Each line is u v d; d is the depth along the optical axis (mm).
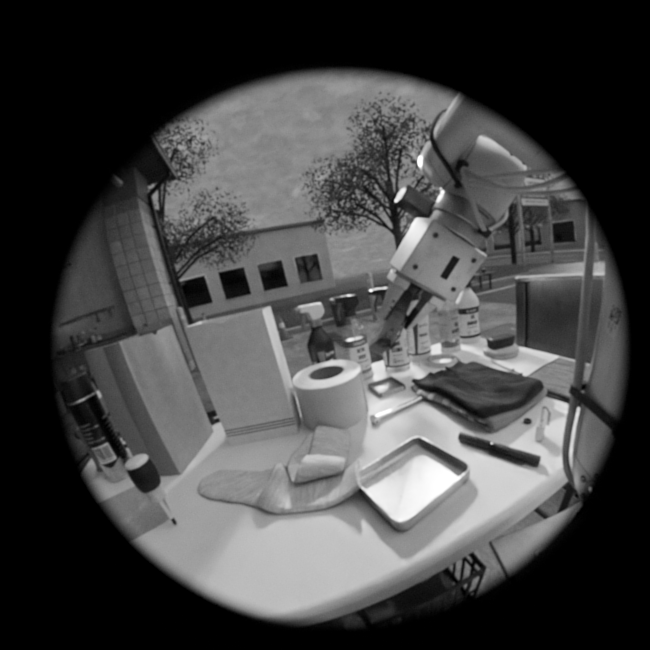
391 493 338
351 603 219
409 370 730
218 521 339
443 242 281
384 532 286
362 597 222
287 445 497
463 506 296
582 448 117
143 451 438
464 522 274
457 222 267
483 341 836
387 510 313
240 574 256
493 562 742
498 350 685
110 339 3502
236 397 494
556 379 502
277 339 523
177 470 452
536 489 288
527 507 282
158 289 3646
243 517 341
